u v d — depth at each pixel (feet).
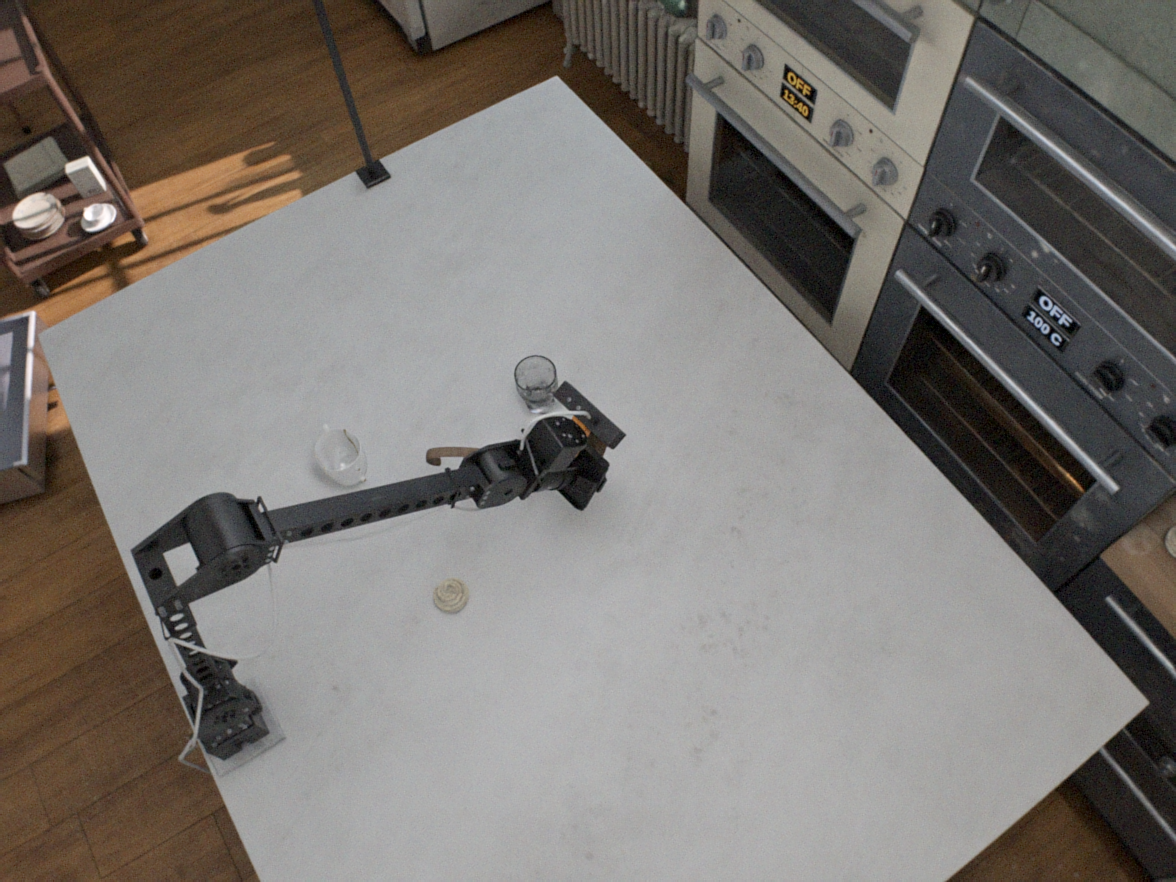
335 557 5.151
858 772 4.441
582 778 4.500
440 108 10.800
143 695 7.473
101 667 7.607
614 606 4.935
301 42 11.596
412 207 6.436
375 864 4.337
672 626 4.864
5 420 8.352
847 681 4.669
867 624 4.811
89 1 12.443
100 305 6.155
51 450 8.713
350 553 5.159
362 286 6.105
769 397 5.529
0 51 8.147
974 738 4.485
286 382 5.754
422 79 11.082
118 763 7.196
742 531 5.111
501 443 4.267
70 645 7.714
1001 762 4.418
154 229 10.090
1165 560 4.584
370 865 4.336
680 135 9.638
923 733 4.515
